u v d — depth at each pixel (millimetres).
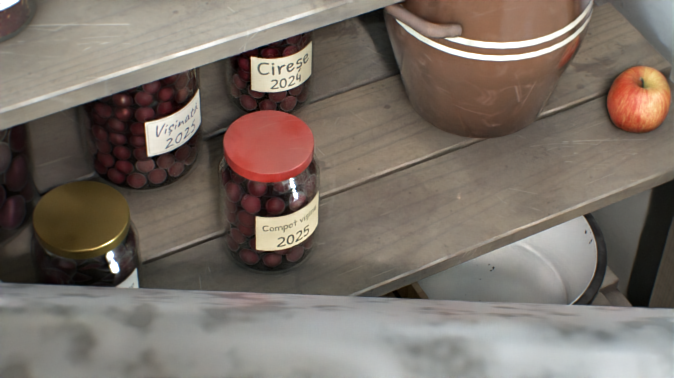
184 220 1481
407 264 1455
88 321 746
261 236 1392
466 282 1907
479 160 1554
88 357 730
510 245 1953
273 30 1140
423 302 830
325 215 1494
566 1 1445
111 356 731
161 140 1450
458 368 734
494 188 1528
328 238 1473
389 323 756
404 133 1576
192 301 787
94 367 726
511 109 1526
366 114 1593
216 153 1545
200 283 1428
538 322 765
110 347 734
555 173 1546
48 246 1278
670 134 1592
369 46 1668
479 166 1548
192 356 733
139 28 1126
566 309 823
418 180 1531
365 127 1580
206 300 794
